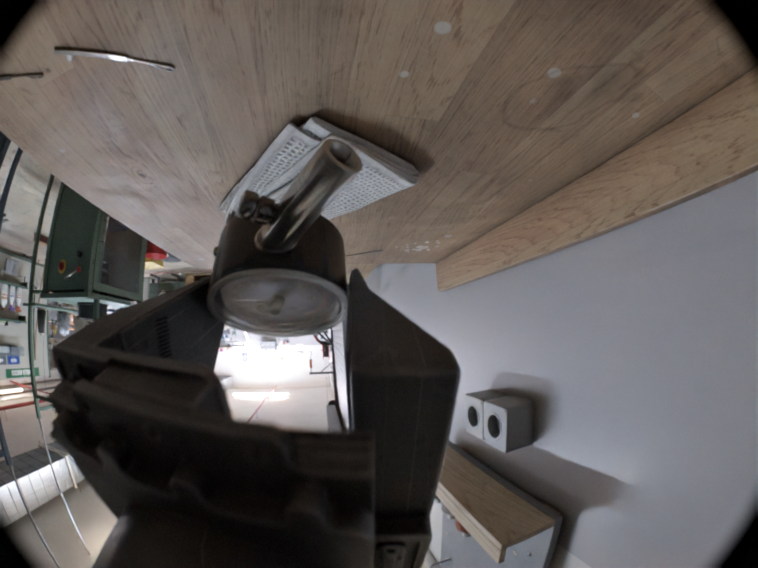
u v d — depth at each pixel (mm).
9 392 2600
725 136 89
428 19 114
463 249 601
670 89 111
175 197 287
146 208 296
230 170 256
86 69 83
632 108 151
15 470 680
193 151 212
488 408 446
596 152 229
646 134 177
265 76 149
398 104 191
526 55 132
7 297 1341
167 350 82
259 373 8521
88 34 60
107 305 1485
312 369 8844
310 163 72
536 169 280
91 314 1291
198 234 416
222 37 109
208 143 207
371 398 55
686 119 126
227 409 53
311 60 142
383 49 138
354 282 107
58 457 1325
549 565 262
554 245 344
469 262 579
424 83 168
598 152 229
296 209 80
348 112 197
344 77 160
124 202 266
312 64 146
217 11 91
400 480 63
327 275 102
